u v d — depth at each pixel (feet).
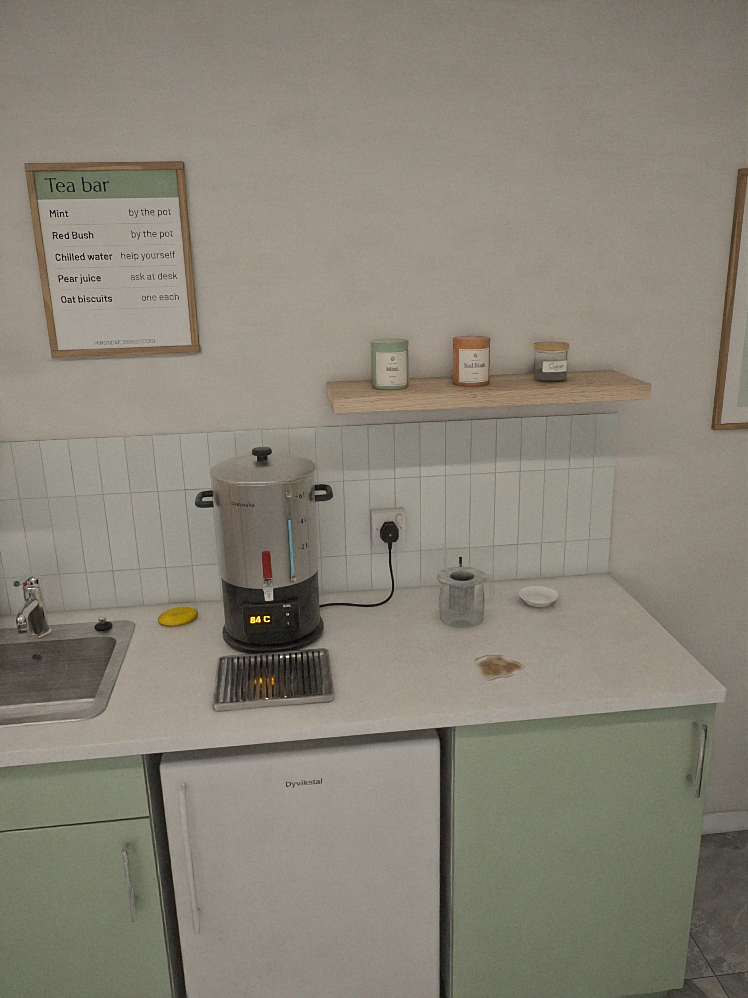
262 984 5.686
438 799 5.412
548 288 6.425
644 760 5.498
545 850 5.623
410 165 6.029
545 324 6.507
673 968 6.101
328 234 6.103
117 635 6.235
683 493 7.100
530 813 5.514
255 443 6.481
